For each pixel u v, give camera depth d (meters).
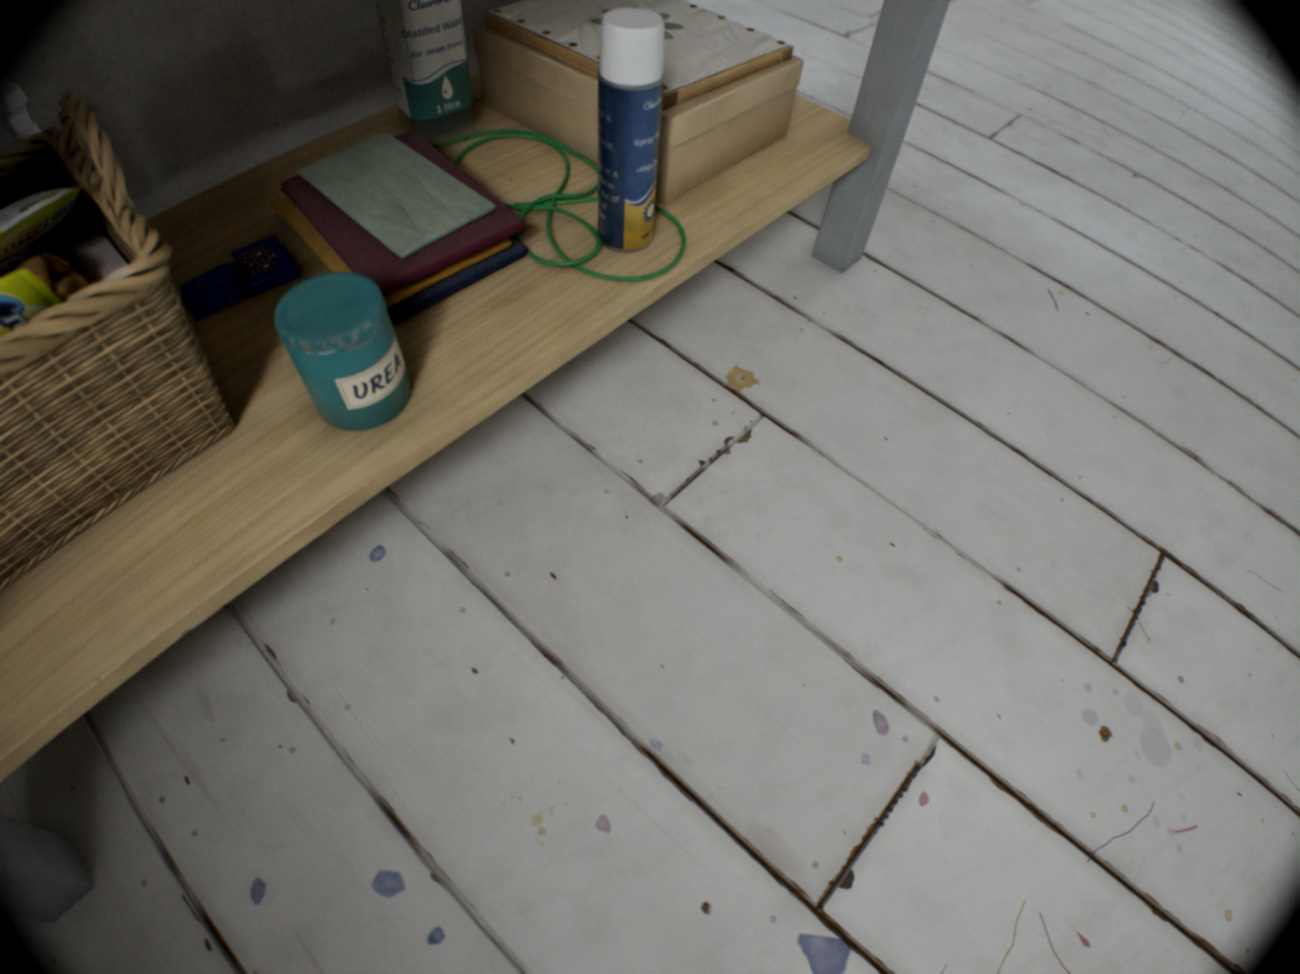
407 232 0.600
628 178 0.616
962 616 0.698
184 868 0.523
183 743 0.582
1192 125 1.457
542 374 0.604
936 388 0.879
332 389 0.497
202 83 0.699
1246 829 0.576
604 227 0.671
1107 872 0.559
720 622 0.680
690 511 0.753
